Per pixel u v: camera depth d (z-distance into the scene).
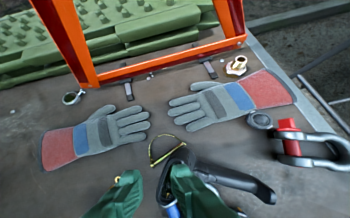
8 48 0.315
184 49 0.345
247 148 0.232
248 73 0.291
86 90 0.335
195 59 0.306
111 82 0.314
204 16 0.358
